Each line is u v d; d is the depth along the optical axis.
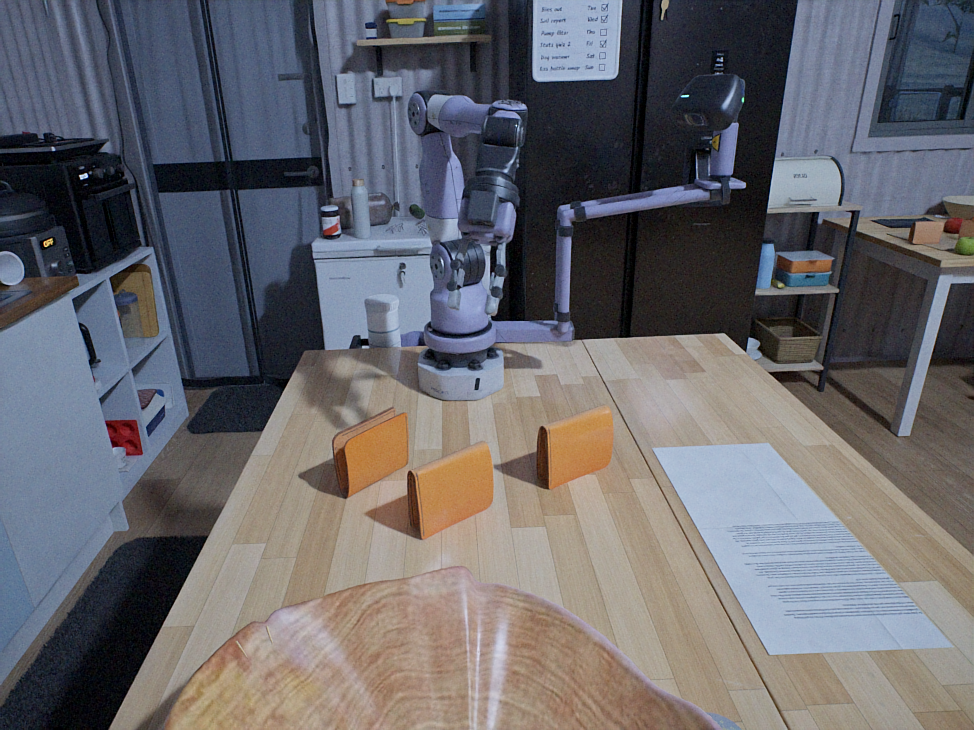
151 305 2.612
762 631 0.566
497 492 0.777
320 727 0.439
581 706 0.455
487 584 0.528
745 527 0.698
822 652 0.544
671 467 0.811
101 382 2.240
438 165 0.943
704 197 0.915
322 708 0.449
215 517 2.193
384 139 2.765
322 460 0.858
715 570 0.640
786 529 0.692
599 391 1.019
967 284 3.054
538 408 0.973
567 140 2.134
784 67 2.059
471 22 2.516
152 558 1.996
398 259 2.410
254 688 0.436
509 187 0.730
